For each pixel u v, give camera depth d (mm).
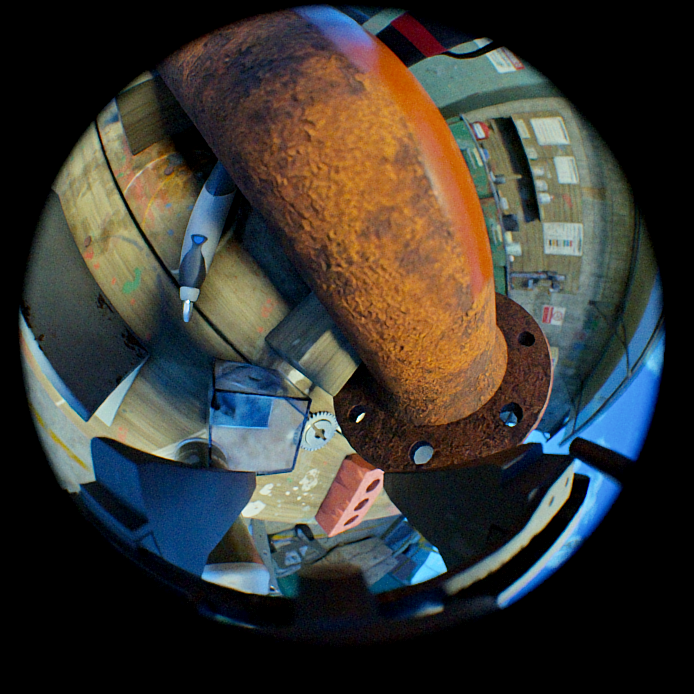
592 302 780
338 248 62
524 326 115
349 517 244
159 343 120
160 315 119
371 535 2380
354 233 56
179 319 131
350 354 142
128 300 95
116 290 85
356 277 68
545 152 428
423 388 104
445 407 108
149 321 112
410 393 114
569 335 1214
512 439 72
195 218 104
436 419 111
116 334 73
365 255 61
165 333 123
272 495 205
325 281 78
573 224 618
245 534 71
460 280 63
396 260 59
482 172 725
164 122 50
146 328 110
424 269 60
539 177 634
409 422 124
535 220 929
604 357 740
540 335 100
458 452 89
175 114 51
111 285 80
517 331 118
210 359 154
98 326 55
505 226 937
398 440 119
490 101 379
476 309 73
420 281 63
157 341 118
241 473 64
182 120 65
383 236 55
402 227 52
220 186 108
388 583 1273
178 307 129
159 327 119
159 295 116
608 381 554
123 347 75
